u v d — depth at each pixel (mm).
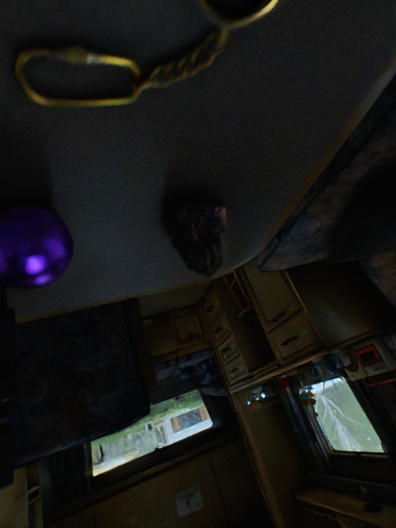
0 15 88
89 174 149
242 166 183
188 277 305
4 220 130
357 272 1474
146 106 128
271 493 1989
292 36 123
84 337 821
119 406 754
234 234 257
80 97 115
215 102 138
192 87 128
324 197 802
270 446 2147
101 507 2197
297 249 1016
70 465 2352
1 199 144
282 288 1441
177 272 285
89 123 126
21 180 139
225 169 180
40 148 128
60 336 810
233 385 2174
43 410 710
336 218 888
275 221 266
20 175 136
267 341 2076
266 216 249
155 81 114
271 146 177
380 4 124
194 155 162
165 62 115
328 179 757
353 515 1497
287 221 912
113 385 774
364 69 151
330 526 1949
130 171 156
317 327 1254
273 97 146
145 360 934
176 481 2380
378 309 1381
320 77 146
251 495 2445
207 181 184
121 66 111
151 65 114
